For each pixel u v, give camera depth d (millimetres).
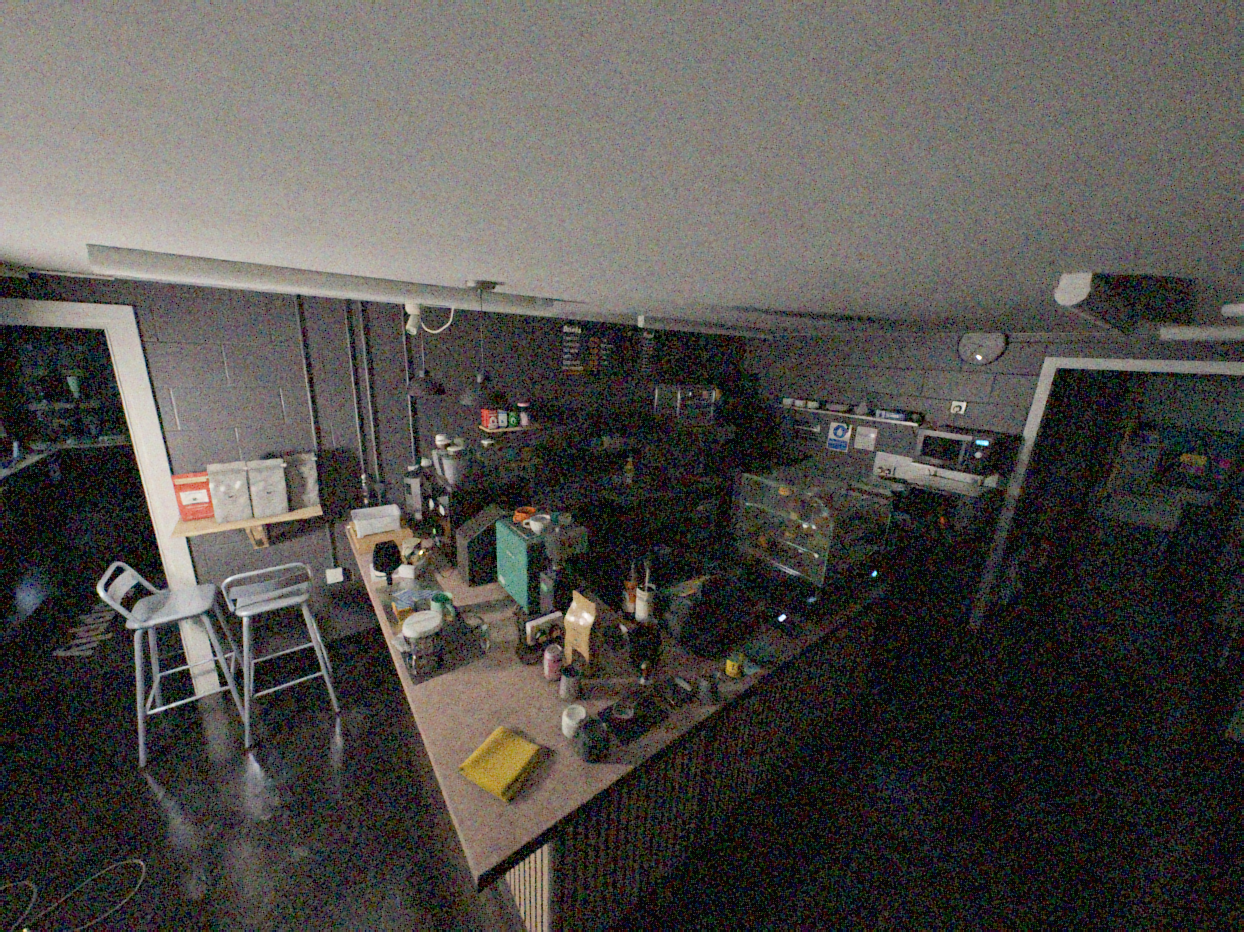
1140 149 477
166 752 2207
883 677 2940
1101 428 5557
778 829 1966
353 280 1652
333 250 1202
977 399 3314
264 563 2621
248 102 457
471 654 1696
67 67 409
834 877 1792
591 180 629
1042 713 2690
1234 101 387
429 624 1564
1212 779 2297
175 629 3112
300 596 2295
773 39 335
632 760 1285
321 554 2796
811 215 743
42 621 3138
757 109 431
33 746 2209
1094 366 2809
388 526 2685
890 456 3840
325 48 367
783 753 2041
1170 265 982
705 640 1693
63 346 5960
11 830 1837
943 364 3456
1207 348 2468
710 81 390
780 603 2104
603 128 480
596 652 1598
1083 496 6433
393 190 705
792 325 3252
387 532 2600
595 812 1260
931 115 429
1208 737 2563
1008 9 298
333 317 2548
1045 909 1715
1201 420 7937
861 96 403
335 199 763
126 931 1543
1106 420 5491
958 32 320
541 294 1999
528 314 3252
